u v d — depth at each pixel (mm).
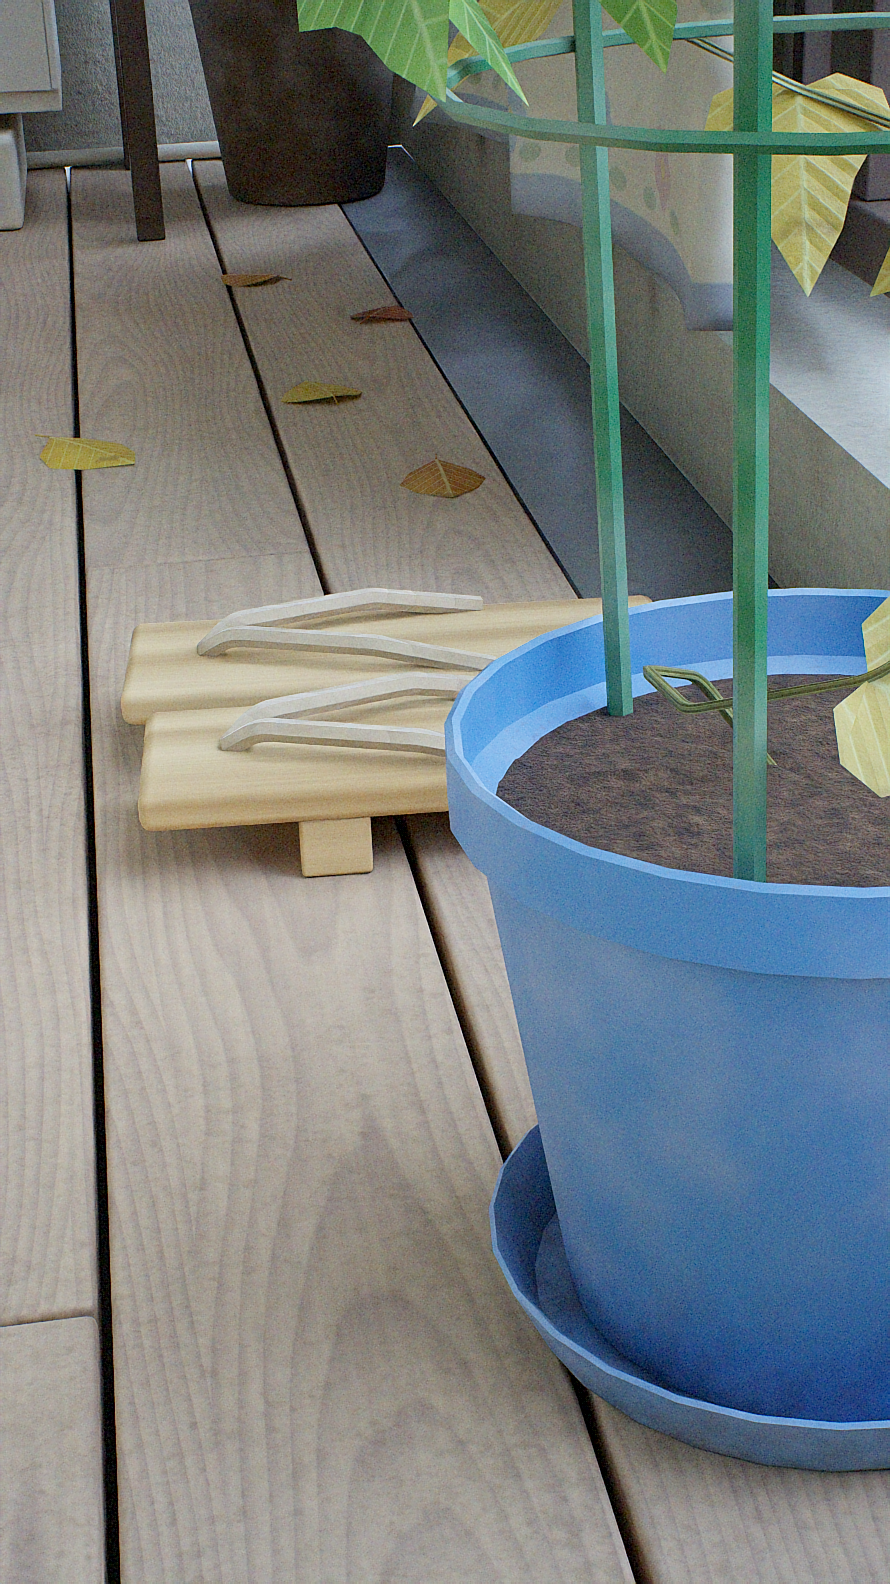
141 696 987
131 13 1992
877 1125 543
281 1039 798
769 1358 589
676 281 1189
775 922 508
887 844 568
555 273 1706
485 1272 674
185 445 1473
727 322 1143
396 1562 569
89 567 1265
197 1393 630
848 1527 574
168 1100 765
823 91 631
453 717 599
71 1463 606
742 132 446
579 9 583
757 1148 552
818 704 648
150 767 914
